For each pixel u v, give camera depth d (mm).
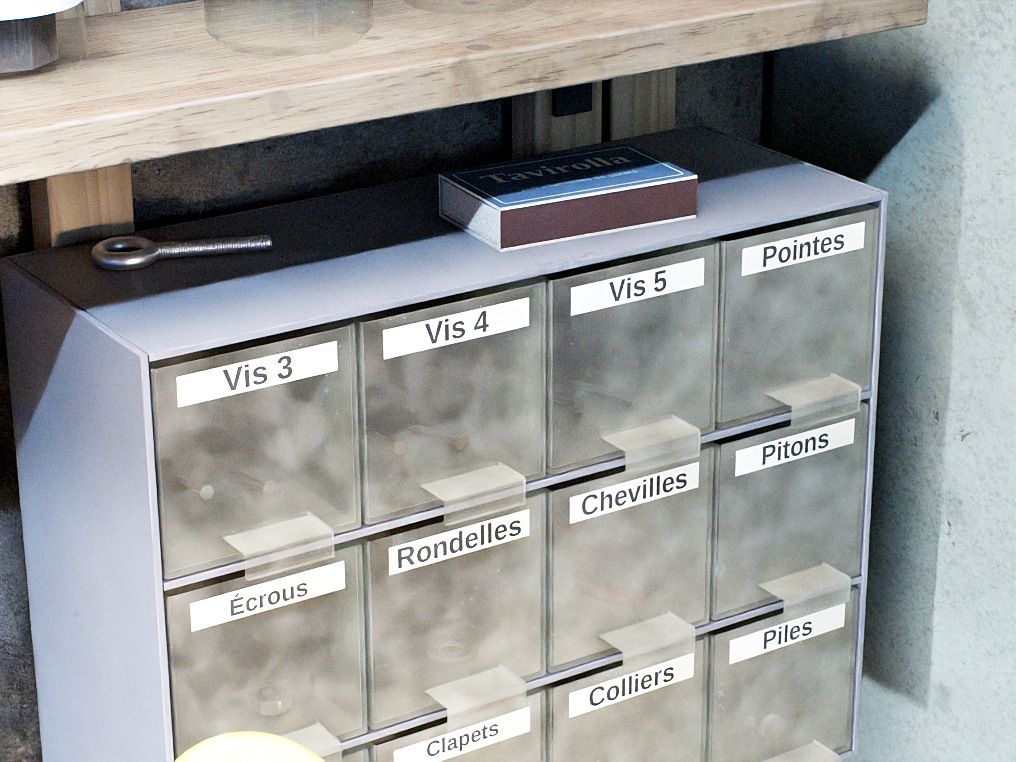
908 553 1400
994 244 1286
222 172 1246
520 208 1158
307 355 1081
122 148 986
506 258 1152
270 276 1129
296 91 1022
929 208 1323
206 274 1133
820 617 1317
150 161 1225
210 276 1130
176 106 994
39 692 1239
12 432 1236
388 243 1174
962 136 1289
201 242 1153
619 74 1113
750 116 1426
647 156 1231
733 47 1145
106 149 982
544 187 1183
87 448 1110
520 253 1158
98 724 1175
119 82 1026
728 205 1227
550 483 1182
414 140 1306
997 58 1255
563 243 1172
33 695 1290
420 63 1054
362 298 1101
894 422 1386
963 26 1271
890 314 1369
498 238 1161
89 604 1150
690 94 1395
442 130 1315
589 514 1202
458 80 1066
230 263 1147
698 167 1289
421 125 1306
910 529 1394
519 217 1159
